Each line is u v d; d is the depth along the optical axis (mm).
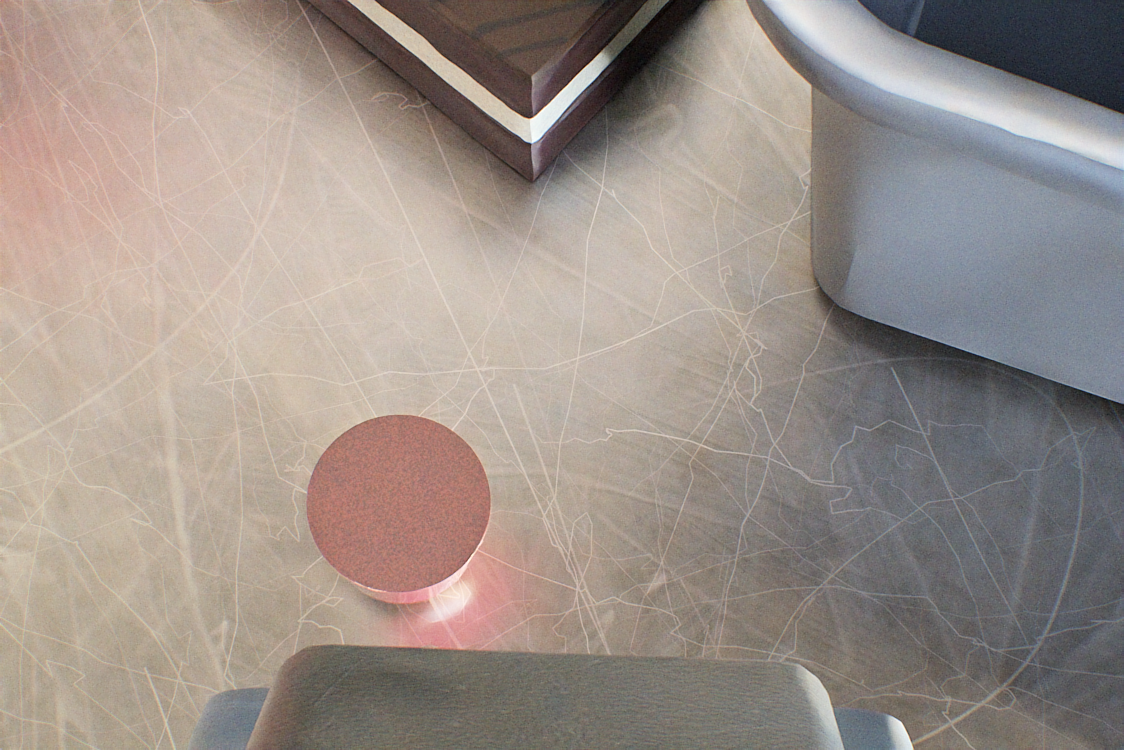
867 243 444
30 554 472
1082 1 500
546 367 482
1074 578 471
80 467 476
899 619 469
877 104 361
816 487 476
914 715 464
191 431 478
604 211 491
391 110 497
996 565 472
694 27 502
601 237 490
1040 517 474
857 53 347
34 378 481
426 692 159
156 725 463
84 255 488
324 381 481
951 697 465
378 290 487
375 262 488
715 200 492
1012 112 344
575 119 488
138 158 494
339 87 498
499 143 488
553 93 468
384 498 452
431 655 167
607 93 493
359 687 160
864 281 461
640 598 470
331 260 488
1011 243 429
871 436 479
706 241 490
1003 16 499
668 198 492
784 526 474
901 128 364
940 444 478
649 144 495
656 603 470
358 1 484
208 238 489
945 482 476
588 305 486
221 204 491
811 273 488
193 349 483
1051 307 448
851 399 481
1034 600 470
